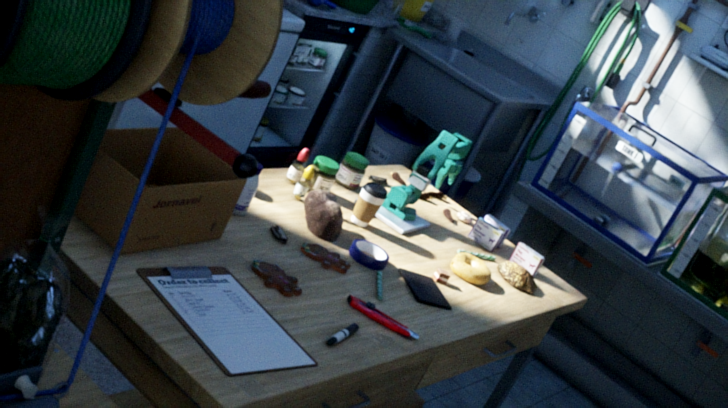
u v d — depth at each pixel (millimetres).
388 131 5026
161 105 1405
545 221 4840
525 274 2740
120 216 1968
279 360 1883
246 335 1910
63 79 1133
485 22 5268
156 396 1890
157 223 2013
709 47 4511
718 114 4617
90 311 1981
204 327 1870
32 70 1083
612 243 4368
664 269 4249
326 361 1962
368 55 5052
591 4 4935
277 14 1288
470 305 2496
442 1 5404
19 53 1039
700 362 4726
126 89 1219
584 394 4447
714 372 4690
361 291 2300
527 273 2748
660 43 4752
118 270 1922
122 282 1891
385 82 5017
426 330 2269
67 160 1586
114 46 1124
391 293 2360
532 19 5109
